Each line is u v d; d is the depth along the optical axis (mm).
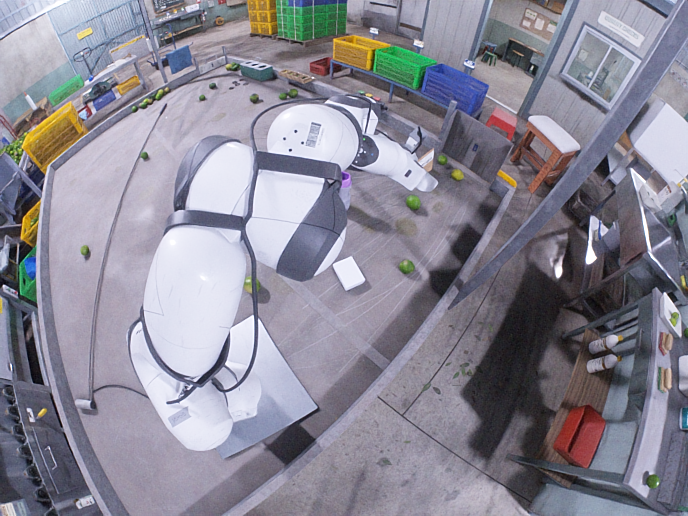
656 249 991
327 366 676
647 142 1535
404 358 628
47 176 999
